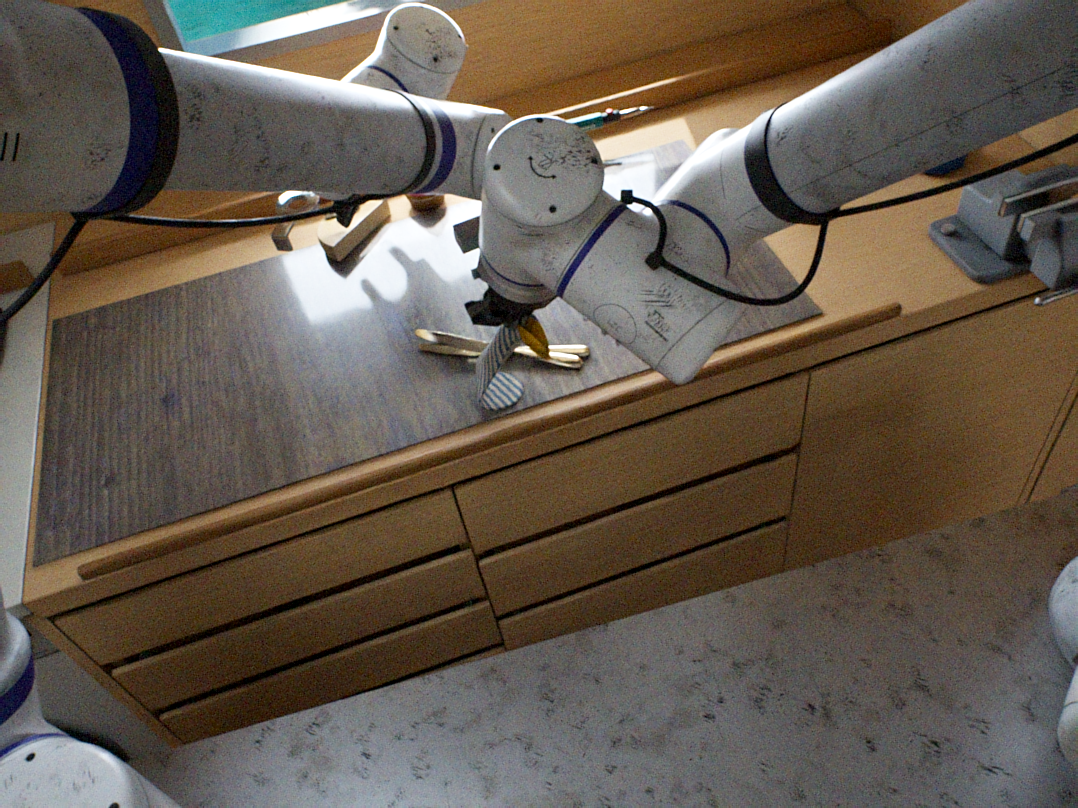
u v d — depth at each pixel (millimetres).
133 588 1137
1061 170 1142
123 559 1043
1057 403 1493
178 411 1209
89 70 542
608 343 1203
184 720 1335
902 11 1587
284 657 1303
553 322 1242
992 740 935
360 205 1430
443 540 1227
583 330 1225
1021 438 1538
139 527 1087
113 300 1386
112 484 1137
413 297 1309
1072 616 966
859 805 908
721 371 1144
